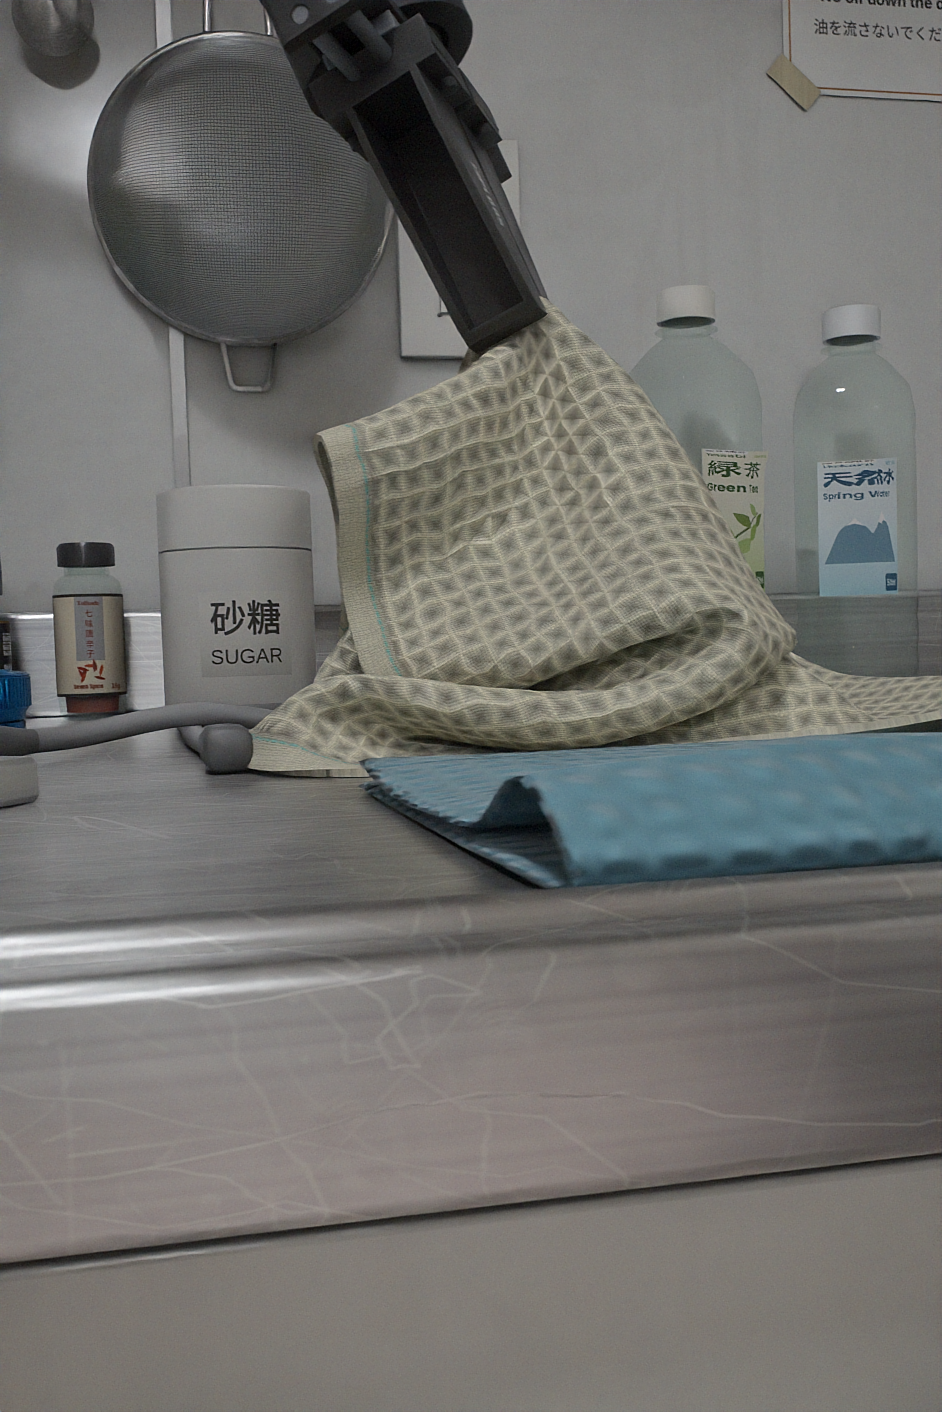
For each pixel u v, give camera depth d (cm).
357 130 38.5
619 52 75.4
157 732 54.6
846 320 71.1
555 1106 15.0
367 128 39.1
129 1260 15.2
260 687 62.9
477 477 38.9
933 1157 17.2
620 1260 16.3
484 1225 16.0
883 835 17.7
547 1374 16.2
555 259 75.2
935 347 80.1
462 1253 15.9
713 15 76.4
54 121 69.5
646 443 38.9
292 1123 14.4
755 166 77.3
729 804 17.6
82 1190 14.0
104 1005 14.0
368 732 36.5
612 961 15.1
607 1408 16.4
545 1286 16.1
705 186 76.7
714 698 35.2
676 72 76.1
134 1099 14.1
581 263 75.5
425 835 23.6
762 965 15.5
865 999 15.7
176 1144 14.2
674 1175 15.4
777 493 78.4
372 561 38.2
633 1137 15.2
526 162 74.6
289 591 63.8
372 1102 14.6
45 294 69.8
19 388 69.7
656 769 18.4
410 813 25.7
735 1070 15.4
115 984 14.1
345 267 68.7
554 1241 16.1
